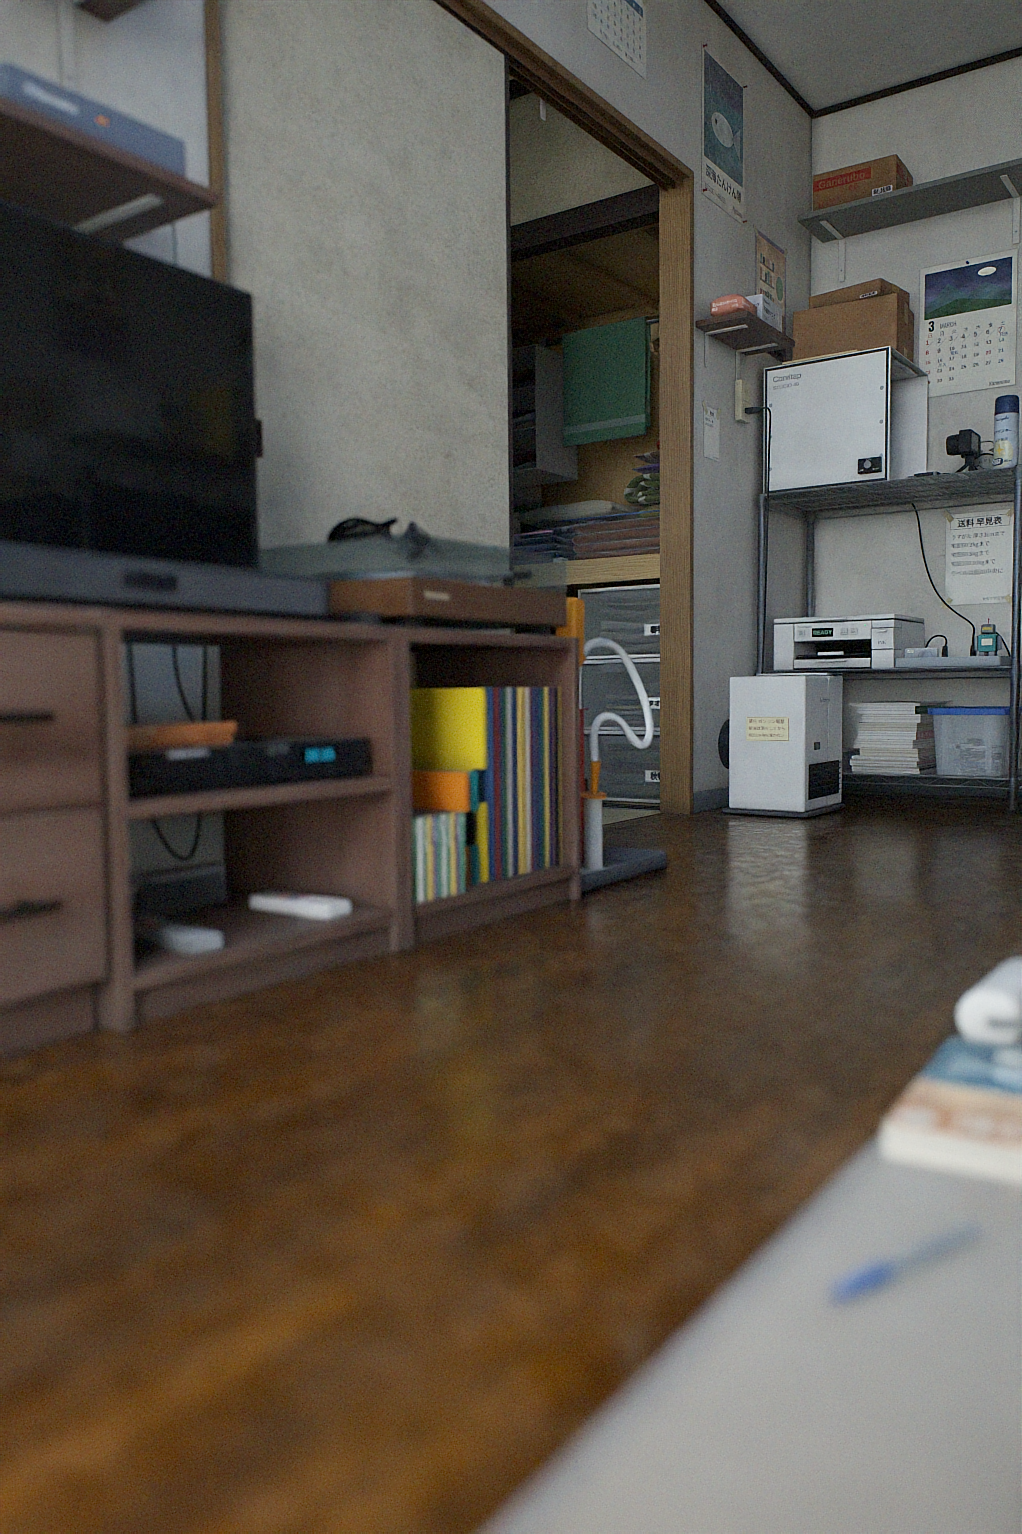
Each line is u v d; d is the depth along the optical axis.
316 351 2.098
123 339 1.468
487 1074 1.108
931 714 3.406
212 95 1.852
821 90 3.819
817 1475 0.533
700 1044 1.194
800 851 2.576
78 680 1.207
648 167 3.120
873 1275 0.696
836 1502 0.515
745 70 3.516
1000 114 3.625
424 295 2.342
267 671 1.747
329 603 1.527
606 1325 0.670
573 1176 0.874
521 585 3.803
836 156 3.930
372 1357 0.640
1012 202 3.621
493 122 2.514
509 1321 0.675
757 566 3.706
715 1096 1.042
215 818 1.915
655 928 1.770
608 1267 0.737
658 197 3.344
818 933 1.722
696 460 3.326
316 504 2.110
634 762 3.714
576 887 2.021
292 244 2.042
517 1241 0.772
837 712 3.403
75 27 1.659
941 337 3.764
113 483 1.462
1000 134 3.629
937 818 3.183
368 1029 1.259
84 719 1.214
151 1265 0.745
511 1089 1.066
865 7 3.354
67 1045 1.213
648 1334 0.660
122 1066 1.143
